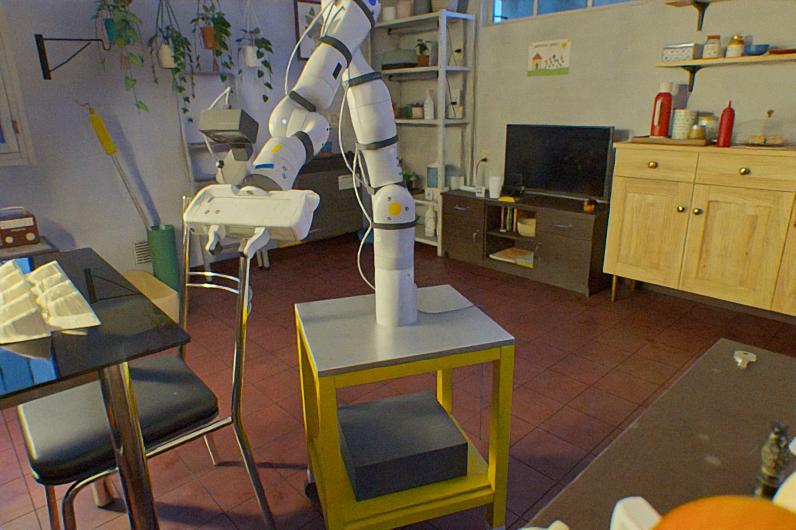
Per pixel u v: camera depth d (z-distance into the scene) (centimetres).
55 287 103.5
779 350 236.8
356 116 109.1
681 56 259.5
